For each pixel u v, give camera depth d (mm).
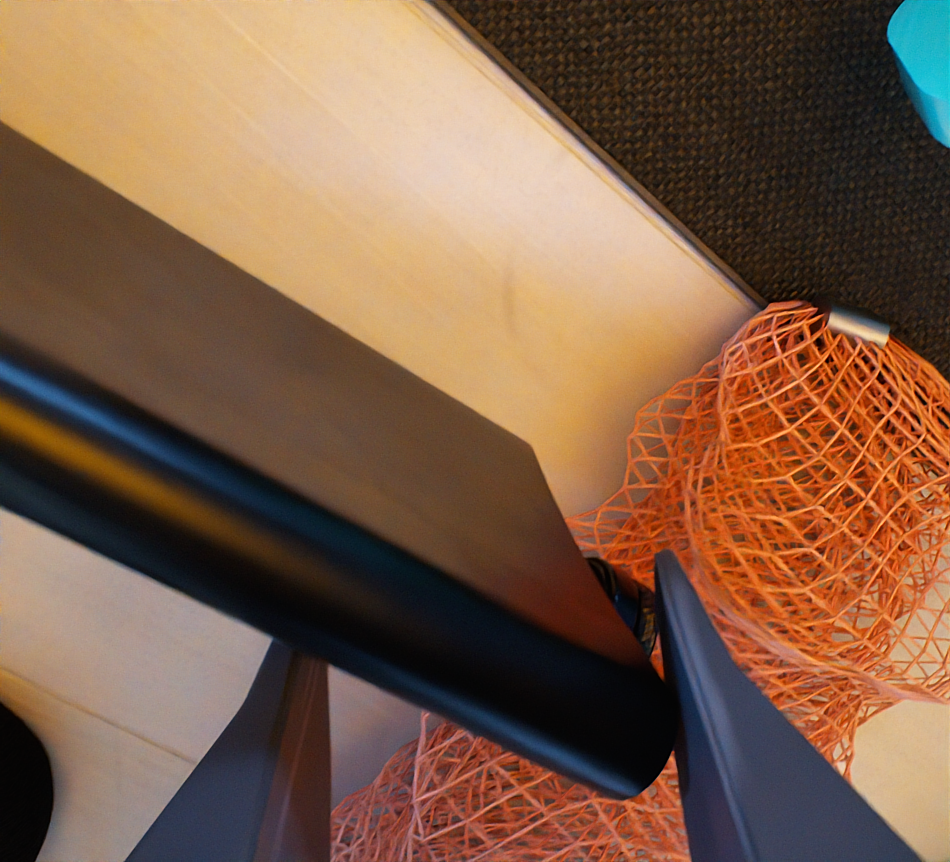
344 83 242
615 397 286
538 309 272
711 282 280
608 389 285
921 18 225
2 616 271
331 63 240
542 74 249
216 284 219
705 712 173
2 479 146
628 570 300
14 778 269
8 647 274
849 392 274
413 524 183
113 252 201
